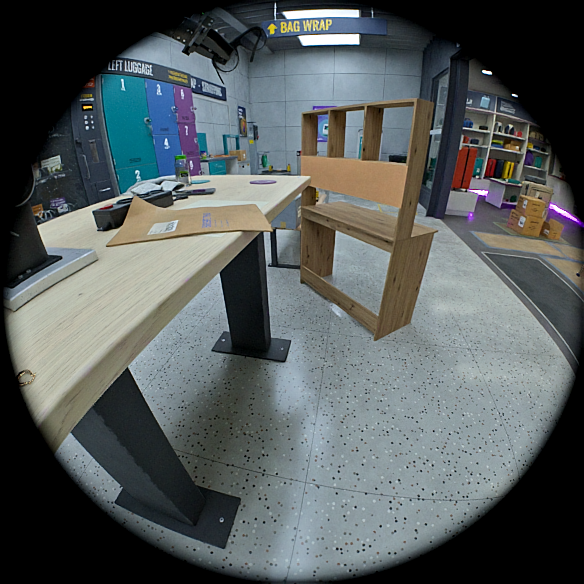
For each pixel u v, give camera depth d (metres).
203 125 4.383
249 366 1.420
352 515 0.804
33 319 0.231
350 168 1.373
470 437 1.027
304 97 5.908
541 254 2.904
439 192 4.005
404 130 5.843
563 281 2.282
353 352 1.512
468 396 1.216
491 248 3.024
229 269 1.248
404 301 1.572
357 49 5.152
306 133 1.663
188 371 1.383
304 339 1.612
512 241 3.289
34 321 0.228
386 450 1.008
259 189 0.868
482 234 3.504
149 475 0.532
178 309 0.299
